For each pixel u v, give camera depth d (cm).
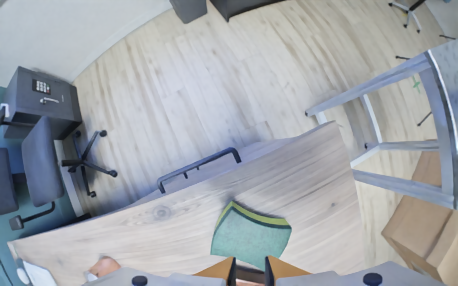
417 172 55.8
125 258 22.0
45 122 61.2
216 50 92.3
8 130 63.3
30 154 62.4
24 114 64.3
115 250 22.4
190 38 95.8
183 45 96.9
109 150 109.3
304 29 79.2
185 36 96.5
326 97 78.4
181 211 19.7
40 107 76.4
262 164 17.6
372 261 66.1
